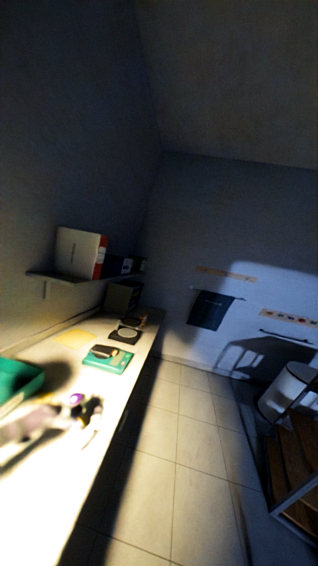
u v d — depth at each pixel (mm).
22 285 619
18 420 260
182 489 850
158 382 1563
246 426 1288
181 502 802
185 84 839
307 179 1261
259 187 1327
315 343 1614
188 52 712
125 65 677
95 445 429
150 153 1180
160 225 1540
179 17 616
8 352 653
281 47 640
